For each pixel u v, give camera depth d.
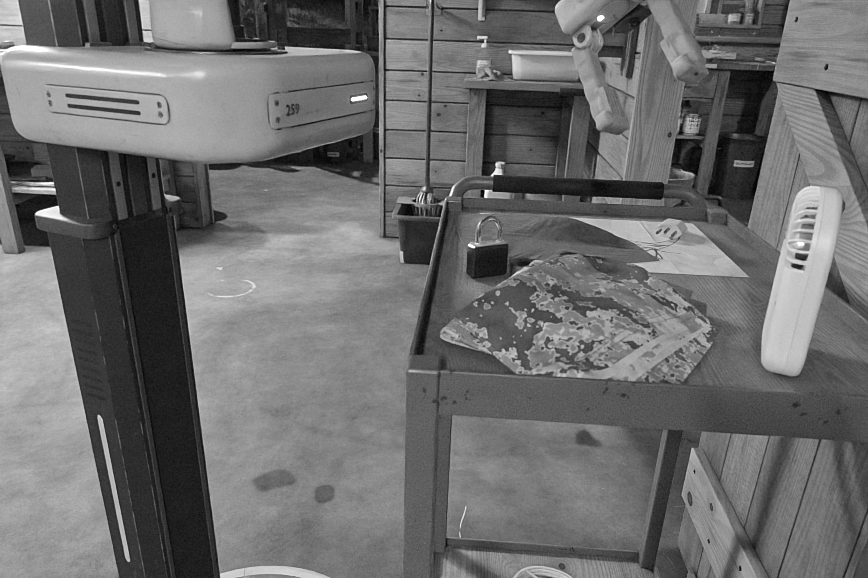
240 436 1.746
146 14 3.069
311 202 4.027
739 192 4.442
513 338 0.508
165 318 0.718
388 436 1.767
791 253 0.474
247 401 1.907
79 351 0.685
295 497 1.529
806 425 0.460
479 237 0.665
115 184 0.626
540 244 0.787
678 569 1.360
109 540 1.386
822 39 0.878
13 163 3.294
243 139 0.496
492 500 1.541
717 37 4.484
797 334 0.474
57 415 1.810
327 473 1.614
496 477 1.620
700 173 4.390
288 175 4.710
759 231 1.089
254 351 2.195
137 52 0.498
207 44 0.509
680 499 1.565
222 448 1.695
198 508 0.831
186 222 3.456
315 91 0.547
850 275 0.789
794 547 0.920
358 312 2.518
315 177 4.677
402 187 3.301
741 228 0.849
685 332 0.532
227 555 1.357
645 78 2.107
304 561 1.349
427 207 3.118
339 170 4.924
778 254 0.743
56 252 0.644
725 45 4.584
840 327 0.593
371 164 5.171
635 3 0.591
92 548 1.364
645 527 1.135
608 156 2.553
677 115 2.144
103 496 0.763
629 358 0.482
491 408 0.473
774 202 1.040
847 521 0.799
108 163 0.618
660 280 0.582
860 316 0.581
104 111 0.505
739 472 1.115
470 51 3.032
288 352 2.196
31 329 2.296
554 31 2.974
